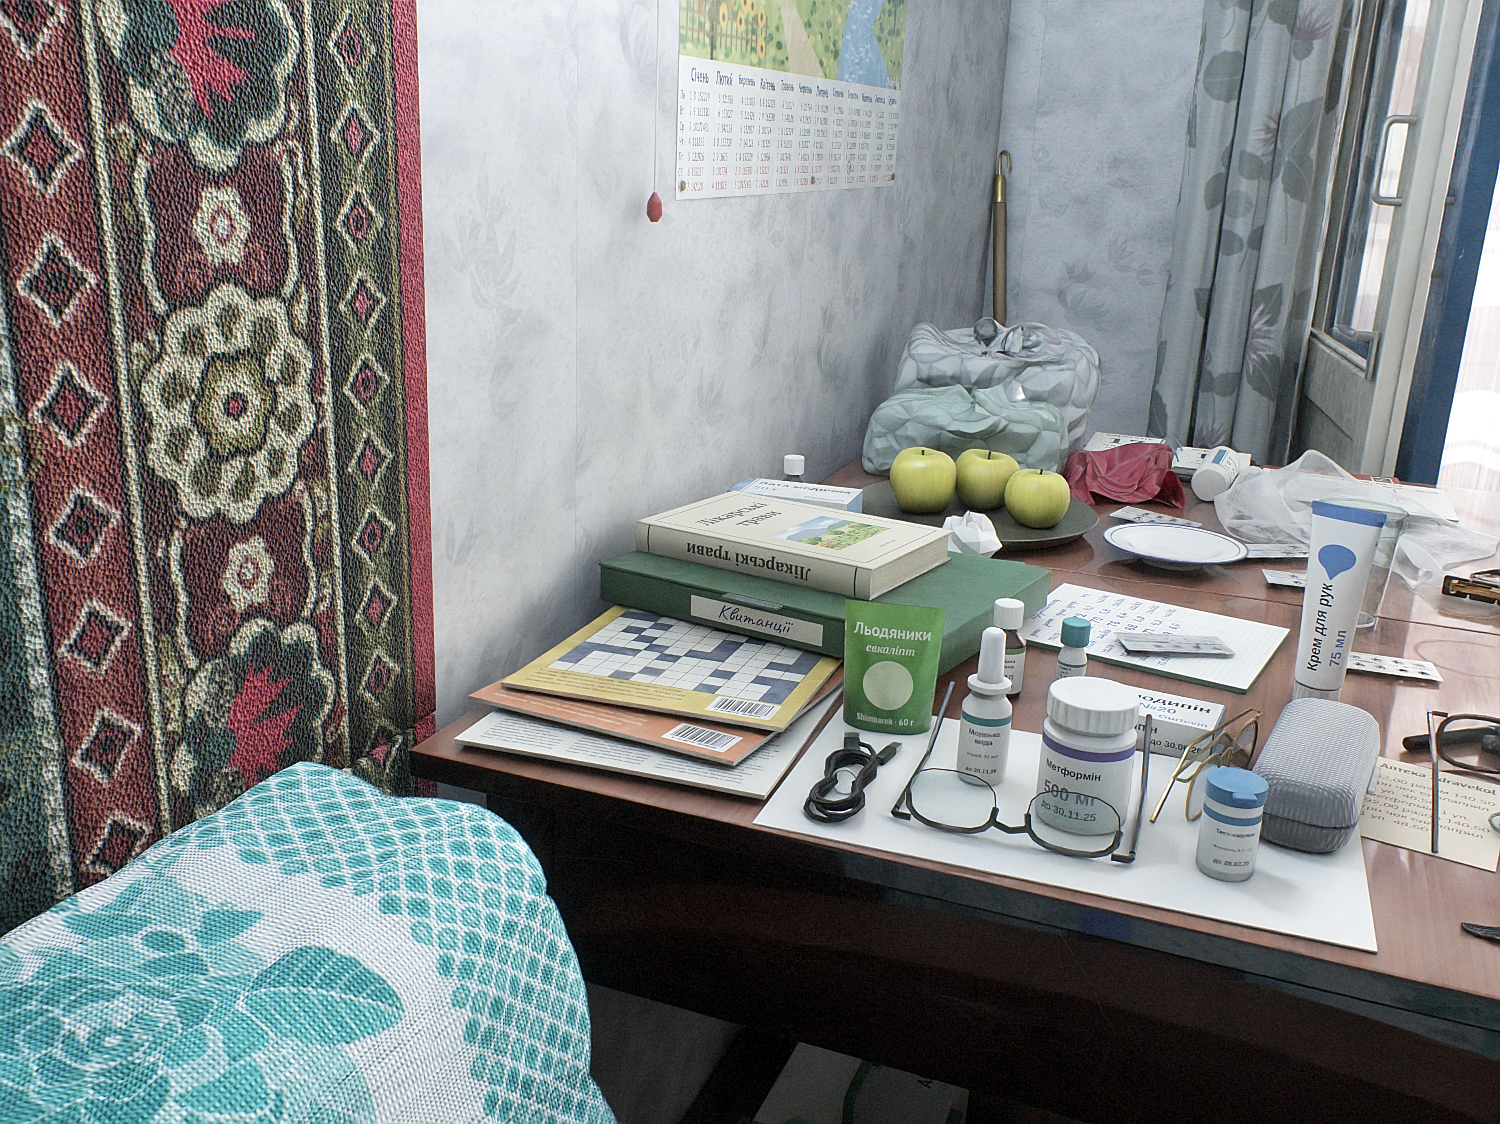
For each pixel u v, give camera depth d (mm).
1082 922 744
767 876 857
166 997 508
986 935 811
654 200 1133
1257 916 732
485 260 944
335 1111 505
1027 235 2422
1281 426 2292
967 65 2115
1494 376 2531
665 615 1112
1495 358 2528
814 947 858
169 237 664
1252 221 2120
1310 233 2204
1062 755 801
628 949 913
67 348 618
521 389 1013
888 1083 1554
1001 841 800
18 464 602
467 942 589
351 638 844
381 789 899
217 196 690
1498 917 746
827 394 1701
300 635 798
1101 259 2387
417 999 556
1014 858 781
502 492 1010
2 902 628
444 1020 568
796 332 1561
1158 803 832
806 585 1085
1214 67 2090
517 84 949
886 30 1706
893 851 783
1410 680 1081
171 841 617
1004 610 992
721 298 1342
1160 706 946
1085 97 2328
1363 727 874
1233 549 1350
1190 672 1063
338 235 779
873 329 1848
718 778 849
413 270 849
